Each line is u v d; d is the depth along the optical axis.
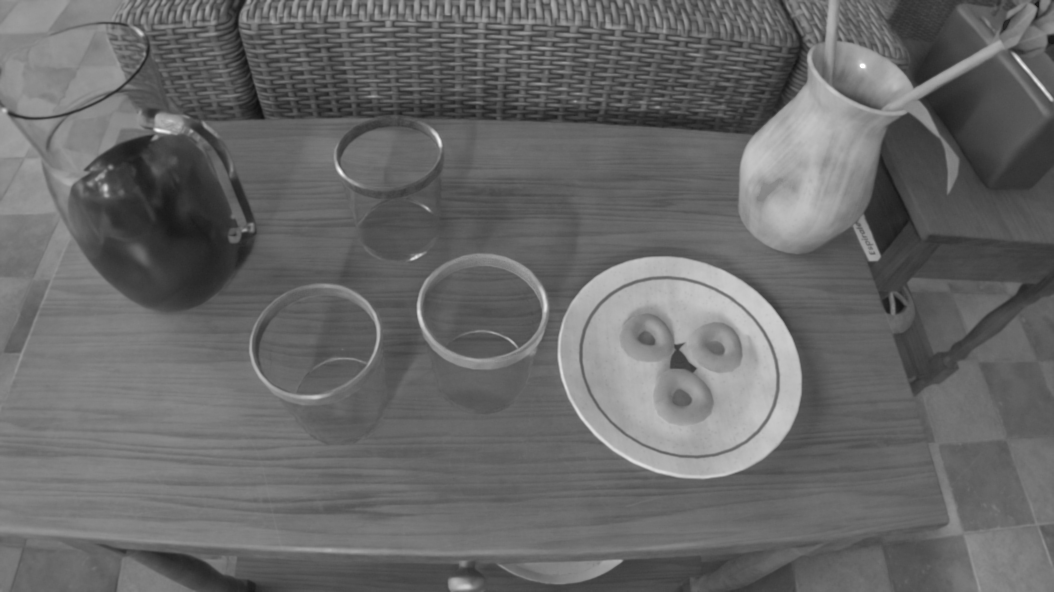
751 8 0.695
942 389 1.319
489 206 0.567
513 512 0.428
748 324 0.510
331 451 0.440
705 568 1.088
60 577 0.976
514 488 0.437
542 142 0.615
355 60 0.678
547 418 0.466
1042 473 1.223
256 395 0.456
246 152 0.584
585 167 0.602
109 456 0.420
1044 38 0.299
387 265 0.526
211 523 0.404
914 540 1.134
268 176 0.569
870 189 0.499
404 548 0.409
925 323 1.412
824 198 0.488
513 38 0.664
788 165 0.490
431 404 0.465
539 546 0.417
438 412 0.462
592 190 0.587
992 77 0.749
